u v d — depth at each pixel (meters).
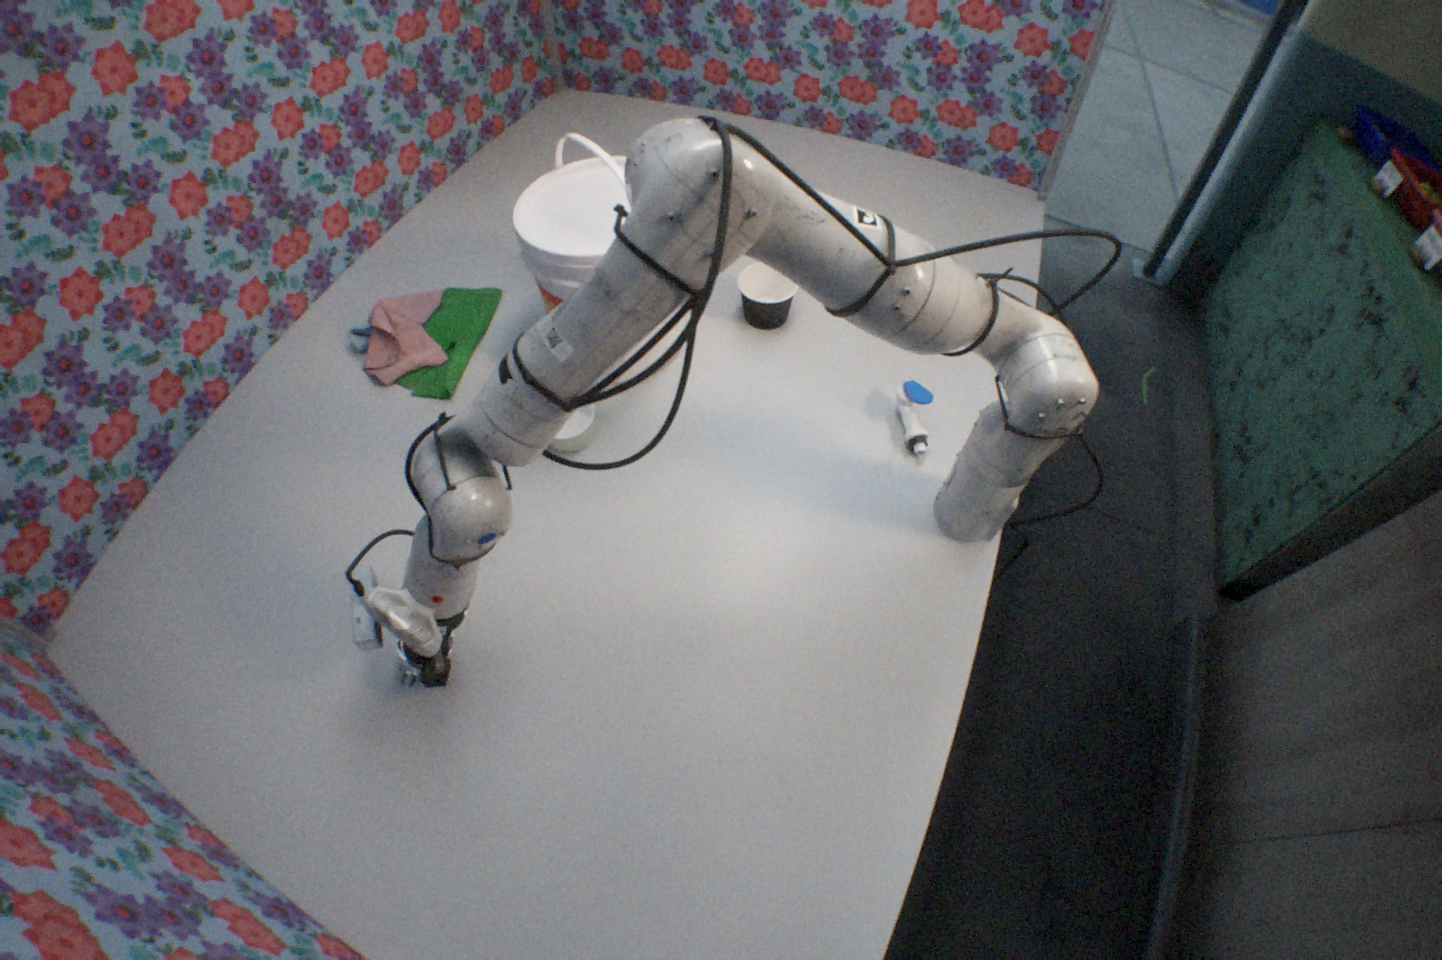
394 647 0.754
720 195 0.374
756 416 0.948
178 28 0.648
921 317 0.489
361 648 0.599
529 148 1.392
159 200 0.741
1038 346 0.588
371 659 0.744
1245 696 1.123
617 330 0.426
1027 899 1.141
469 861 0.618
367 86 1.025
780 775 0.677
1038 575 1.560
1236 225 1.848
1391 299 1.013
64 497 0.726
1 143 0.490
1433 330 0.869
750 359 1.010
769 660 0.751
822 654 0.754
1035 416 0.596
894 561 0.819
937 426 0.938
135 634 0.743
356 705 0.710
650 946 0.576
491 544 0.541
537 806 0.656
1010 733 1.345
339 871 0.600
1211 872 0.975
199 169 0.784
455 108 1.267
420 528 0.560
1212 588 1.518
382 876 0.602
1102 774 1.277
